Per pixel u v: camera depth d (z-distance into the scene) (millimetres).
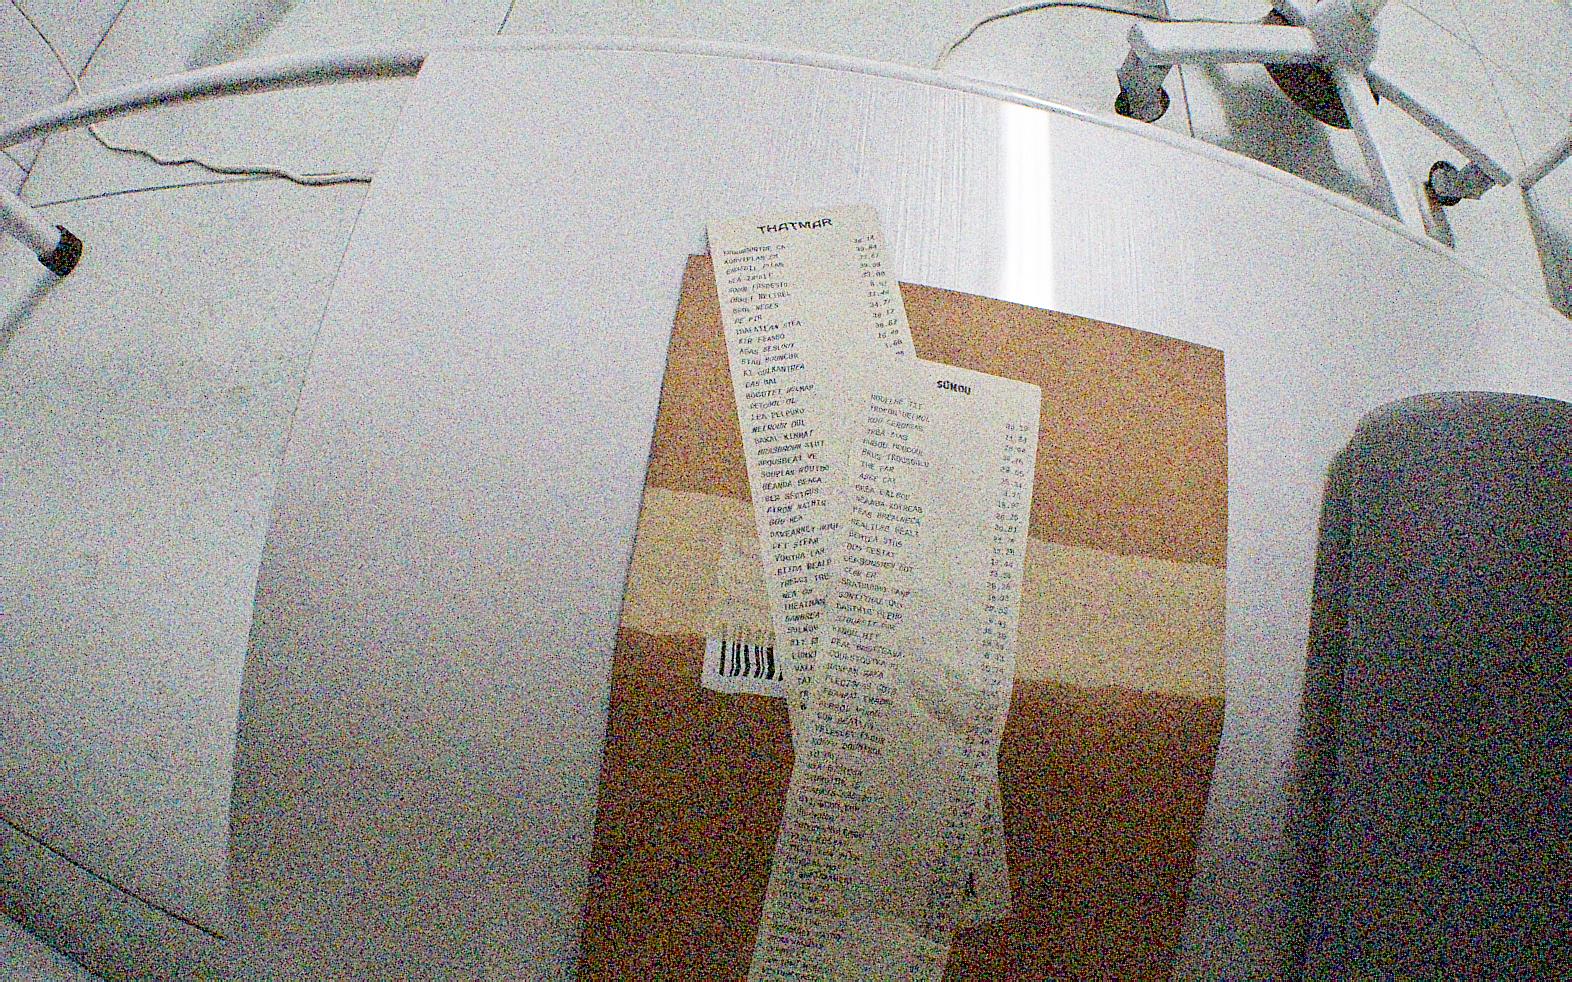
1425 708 214
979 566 275
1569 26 727
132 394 549
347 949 254
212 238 574
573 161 309
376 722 270
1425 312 304
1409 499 235
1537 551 193
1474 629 206
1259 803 264
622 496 285
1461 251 586
